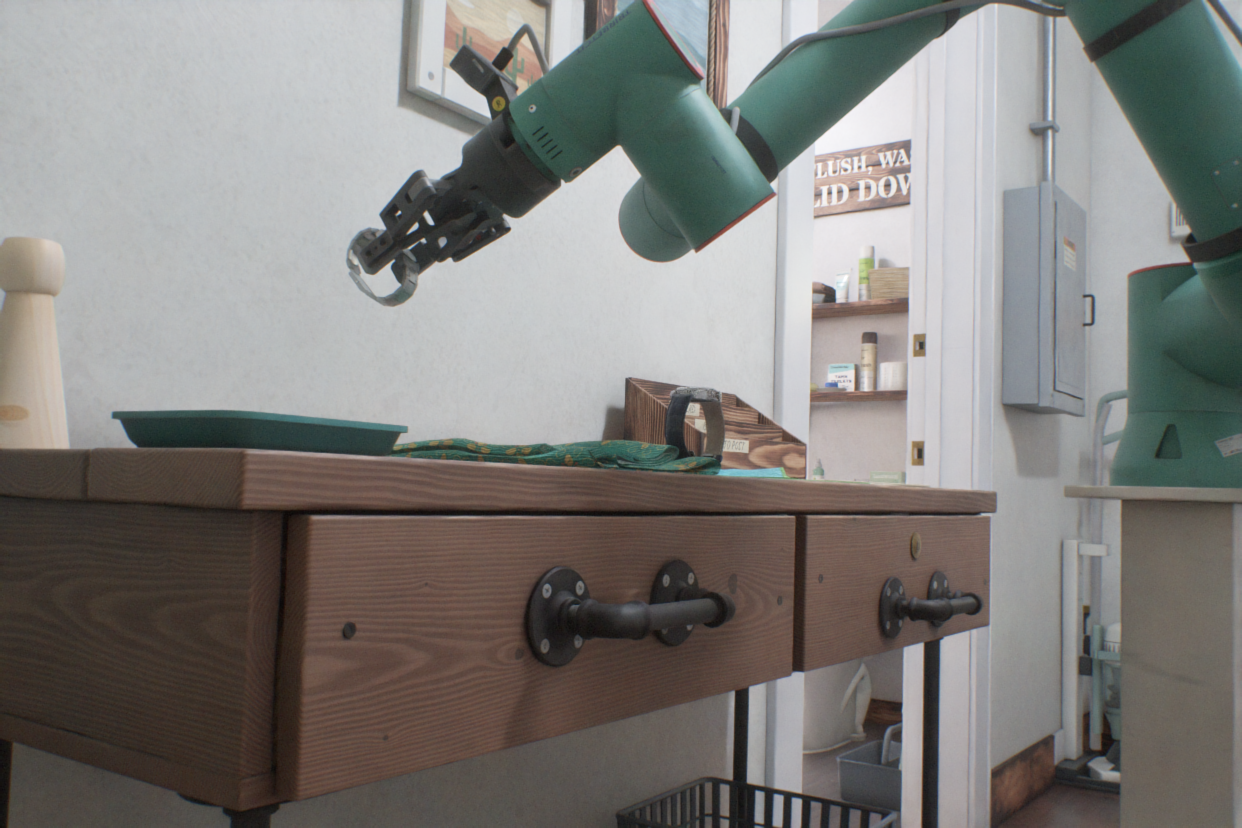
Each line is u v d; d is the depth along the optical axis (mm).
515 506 710
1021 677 3033
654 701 829
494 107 920
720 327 1743
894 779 2908
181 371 982
